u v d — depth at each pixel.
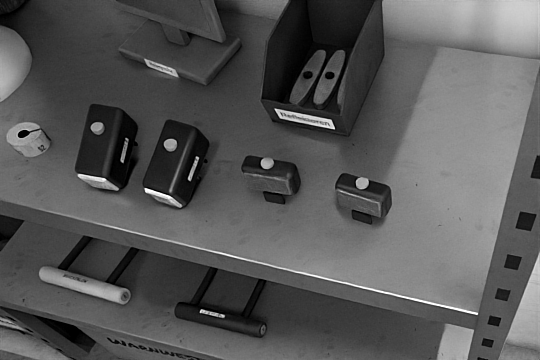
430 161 0.599
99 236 0.607
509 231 0.382
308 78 0.650
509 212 0.364
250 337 0.920
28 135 0.620
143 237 0.575
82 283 0.949
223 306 0.952
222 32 0.641
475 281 0.524
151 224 0.576
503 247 0.400
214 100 0.659
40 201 0.597
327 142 0.620
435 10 0.671
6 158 0.628
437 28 0.690
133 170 0.613
